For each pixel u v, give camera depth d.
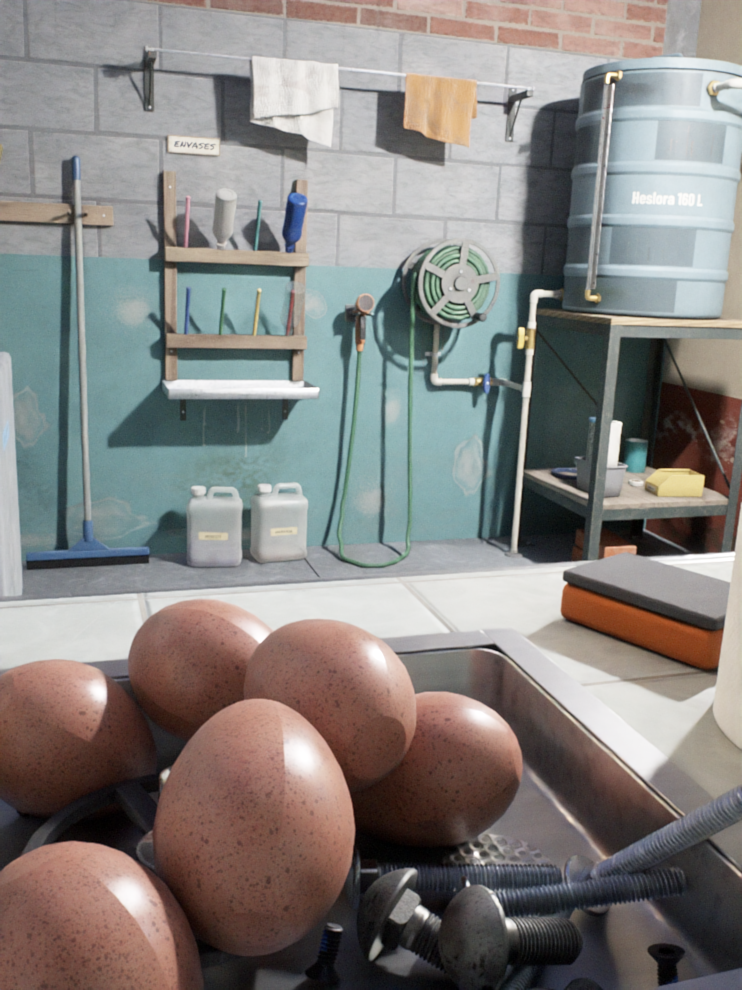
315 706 0.312
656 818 0.336
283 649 0.331
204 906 0.250
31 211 2.953
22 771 0.337
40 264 3.016
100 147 2.988
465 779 0.345
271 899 0.249
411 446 3.386
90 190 3.010
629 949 0.318
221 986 0.295
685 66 2.858
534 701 0.425
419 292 3.182
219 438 3.326
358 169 3.245
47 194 2.976
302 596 0.524
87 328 3.106
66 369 3.118
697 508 3.229
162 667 0.369
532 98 3.367
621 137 2.963
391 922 0.299
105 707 0.354
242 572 3.201
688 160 2.921
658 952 0.294
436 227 3.378
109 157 3.003
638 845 0.321
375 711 0.313
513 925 0.285
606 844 0.368
